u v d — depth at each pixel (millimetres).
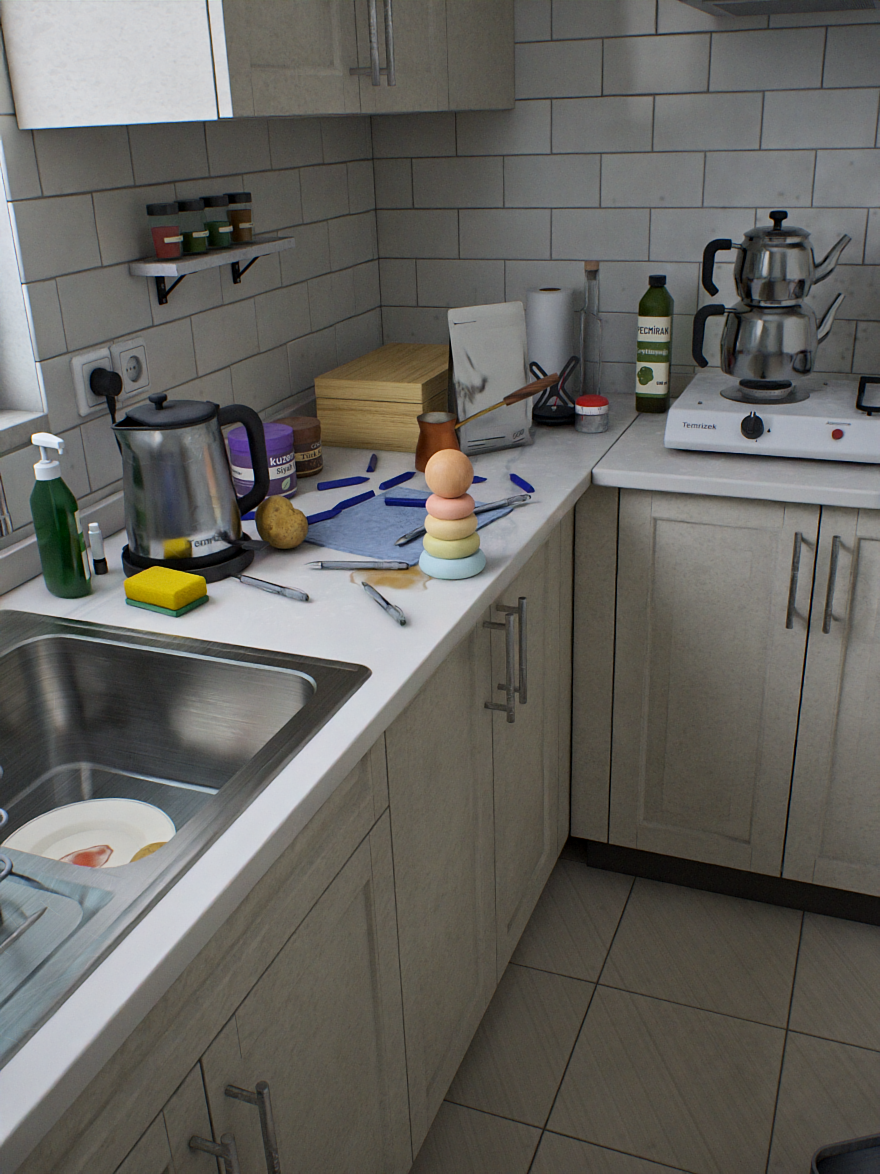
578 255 2242
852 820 1948
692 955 2038
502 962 1830
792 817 1989
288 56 1380
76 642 1302
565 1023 1897
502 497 1715
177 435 1378
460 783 1515
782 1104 1723
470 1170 1636
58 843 1201
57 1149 767
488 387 1909
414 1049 1460
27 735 1306
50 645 1307
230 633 1295
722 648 1915
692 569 1880
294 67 1394
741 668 1916
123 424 1417
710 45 2008
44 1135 686
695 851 2094
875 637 1806
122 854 1179
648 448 1932
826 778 1935
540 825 1968
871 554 1761
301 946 1099
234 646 1253
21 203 1408
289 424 1842
